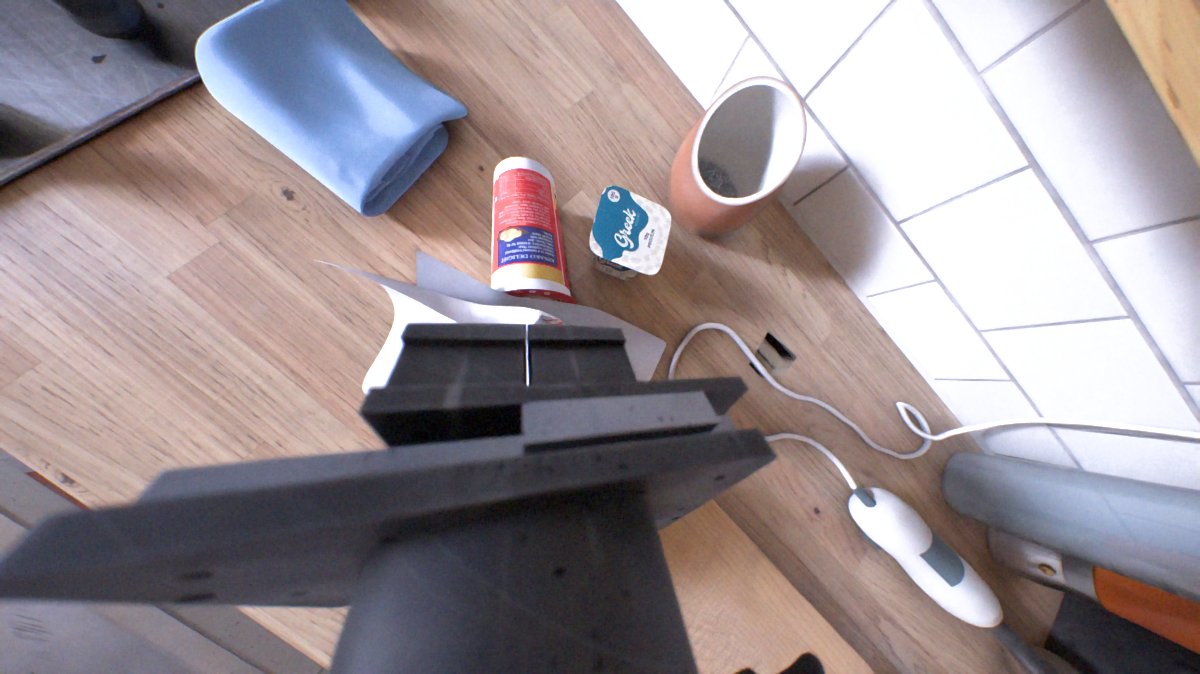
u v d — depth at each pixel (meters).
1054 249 0.201
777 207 0.305
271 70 0.175
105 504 0.173
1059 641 0.355
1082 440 0.276
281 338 0.198
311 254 0.205
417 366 0.052
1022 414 0.298
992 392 0.303
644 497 0.054
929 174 0.217
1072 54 0.148
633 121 0.271
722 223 0.237
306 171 0.207
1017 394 0.287
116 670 0.170
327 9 0.191
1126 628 0.332
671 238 0.273
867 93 0.209
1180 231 0.163
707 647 0.236
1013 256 0.217
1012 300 0.237
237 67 0.168
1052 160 0.175
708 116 0.208
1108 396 0.239
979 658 0.335
